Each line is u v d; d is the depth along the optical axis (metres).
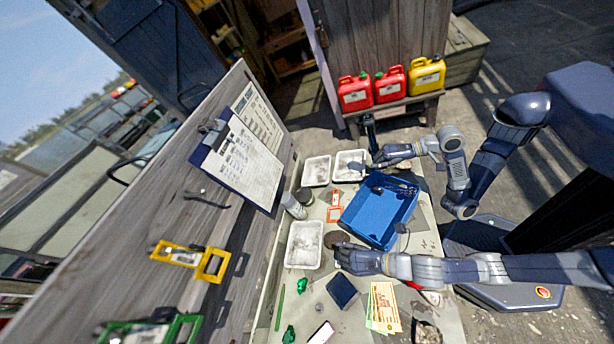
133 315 0.341
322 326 0.629
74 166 2.077
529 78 1.888
